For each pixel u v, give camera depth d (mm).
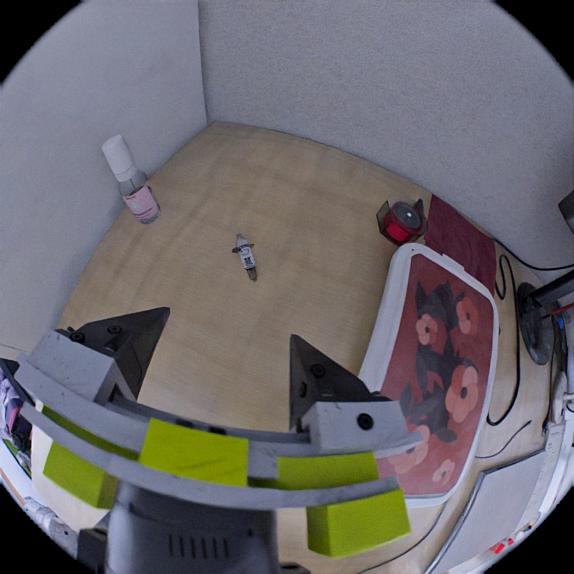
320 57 196
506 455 149
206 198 253
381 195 293
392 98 219
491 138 183
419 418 142
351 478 57
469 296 195
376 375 155
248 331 199
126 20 62
